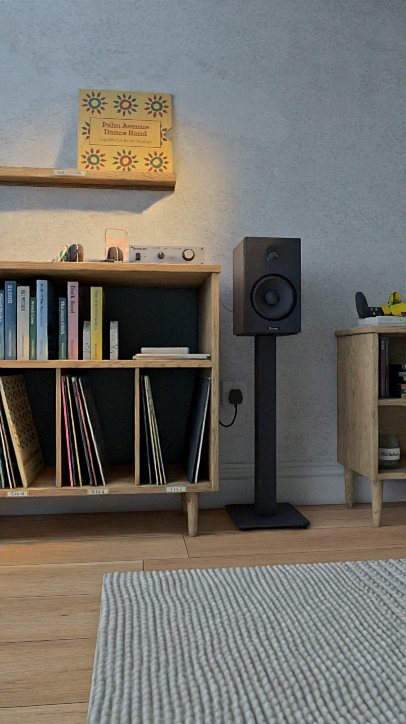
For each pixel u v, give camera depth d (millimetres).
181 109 1936
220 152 1954
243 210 1963
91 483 1566
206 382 1621
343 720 773
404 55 2044
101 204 1900
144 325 1906
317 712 793
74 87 1890
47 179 1833
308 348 1992
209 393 1645
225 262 1954
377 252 2027
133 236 1914
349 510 1901
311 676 887
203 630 1047
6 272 1579
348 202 2013
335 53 2009
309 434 1991
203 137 1946
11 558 1441
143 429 1904
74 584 1275
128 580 1276
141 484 1592
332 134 2006
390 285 2033
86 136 1861
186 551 1498
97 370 1885
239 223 1961
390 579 1276
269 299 1702
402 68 2042
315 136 1998
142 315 1905
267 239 1694
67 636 1034
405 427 2000
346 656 951
